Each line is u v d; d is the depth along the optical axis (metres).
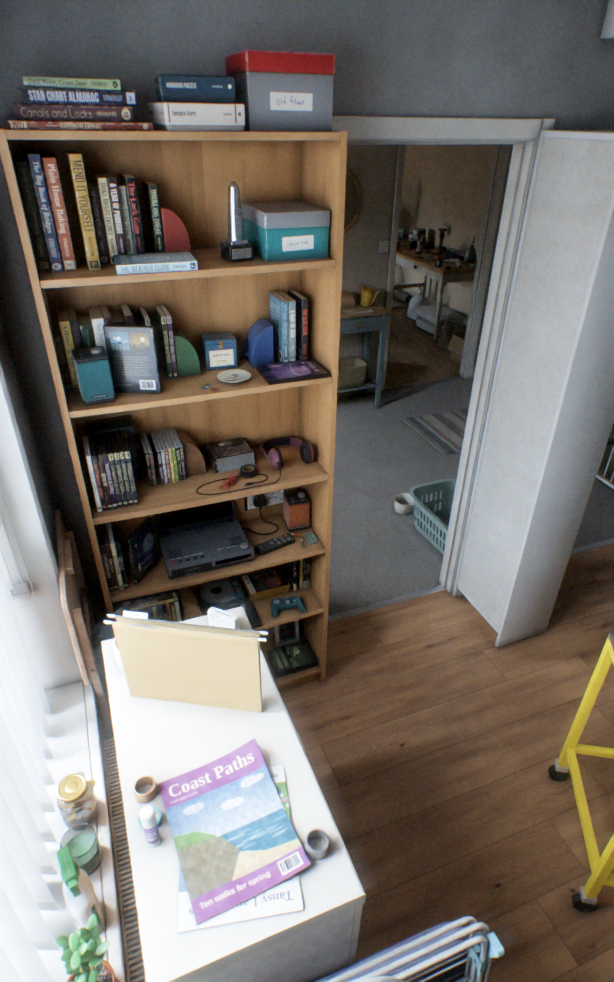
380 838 2.024
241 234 1.581
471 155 6.221
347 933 1.102
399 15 1.651
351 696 2.520
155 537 2.212
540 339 2.132
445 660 2.692
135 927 1.395
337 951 1.130
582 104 1.977
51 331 1.523
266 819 1.138
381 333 4.627
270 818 1.139
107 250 1.556
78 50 1.442
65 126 1.282
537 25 1.798
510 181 2.097
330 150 1.542
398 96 1.756
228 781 1.200
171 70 1.527
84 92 1.294
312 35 1.600
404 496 3.739
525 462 2.335
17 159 1.455
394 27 1.661
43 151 1.497
